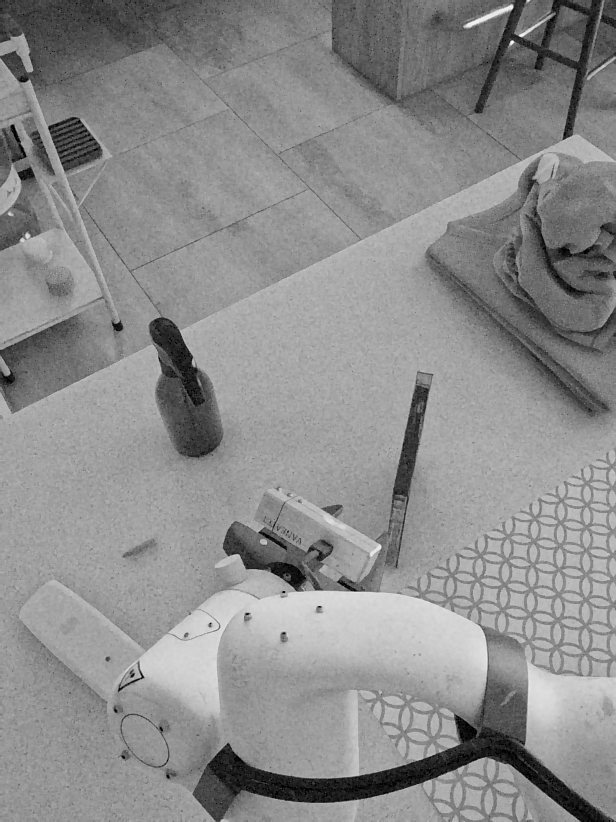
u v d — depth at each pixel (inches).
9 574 31.32
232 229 85.33
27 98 55.36
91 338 77.11
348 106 97.29
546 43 96.44
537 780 13.43
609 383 33.67
